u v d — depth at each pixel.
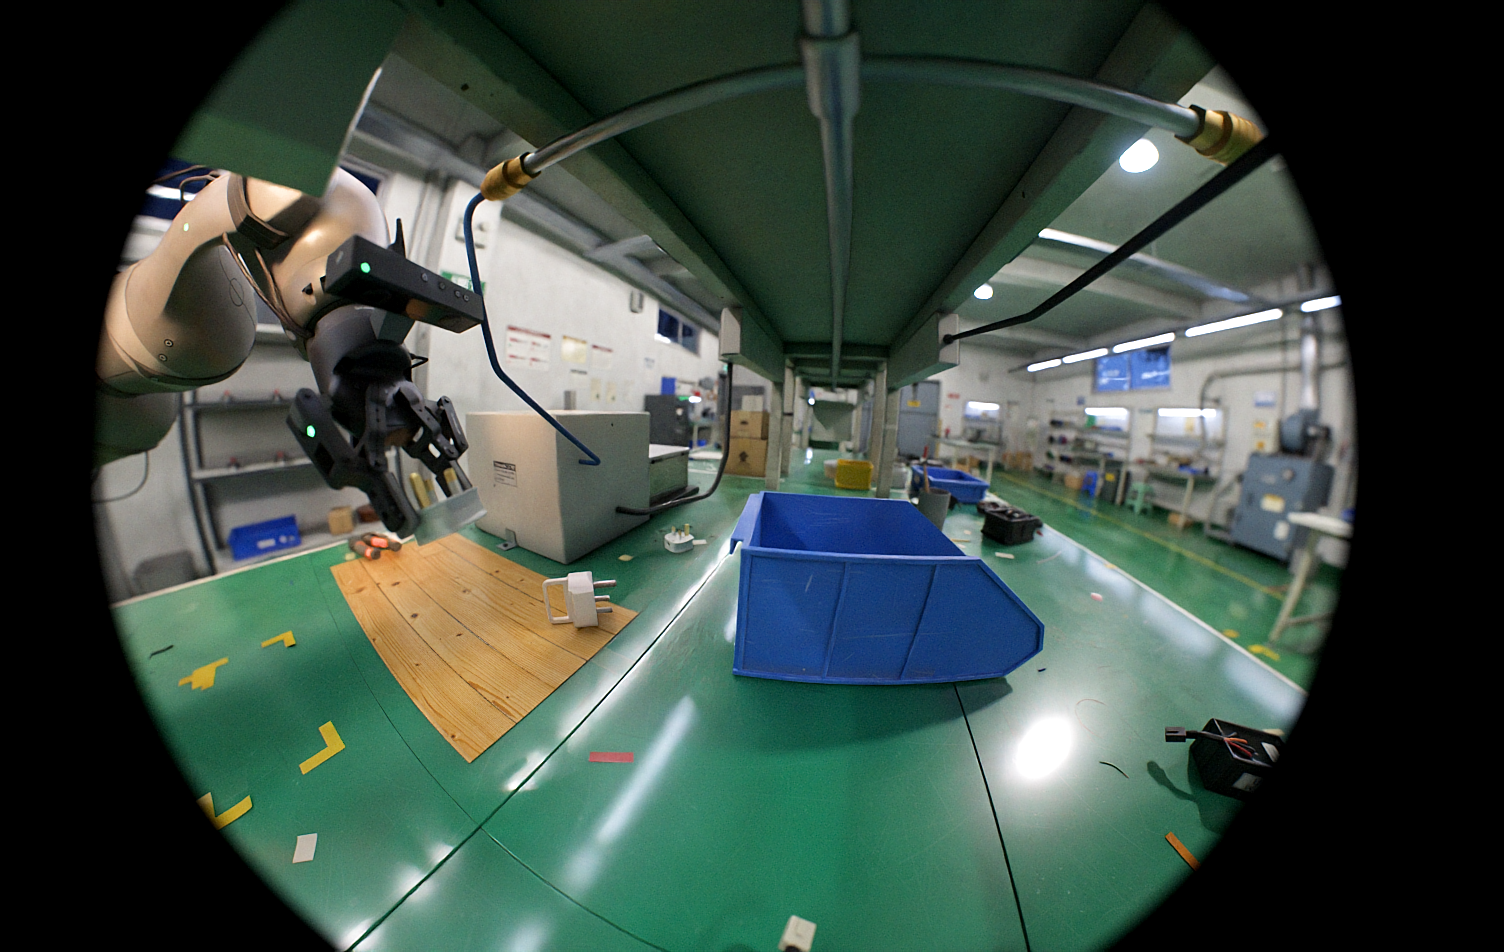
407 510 0.133
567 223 2.534
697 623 0.365
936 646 0.238
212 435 0.543
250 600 0.156
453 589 0.345
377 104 0.835
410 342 1.747
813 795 0.149
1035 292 3.522
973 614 0.227
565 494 0.470
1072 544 0.513
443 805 0.097
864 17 0.074
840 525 0.430
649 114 0.117
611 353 4.201
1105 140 0.068
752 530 0.299
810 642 0.261
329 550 0.333
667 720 0.219
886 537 0.419
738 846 0.114
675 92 0.106
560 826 0.112
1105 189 1.222
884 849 0.100
